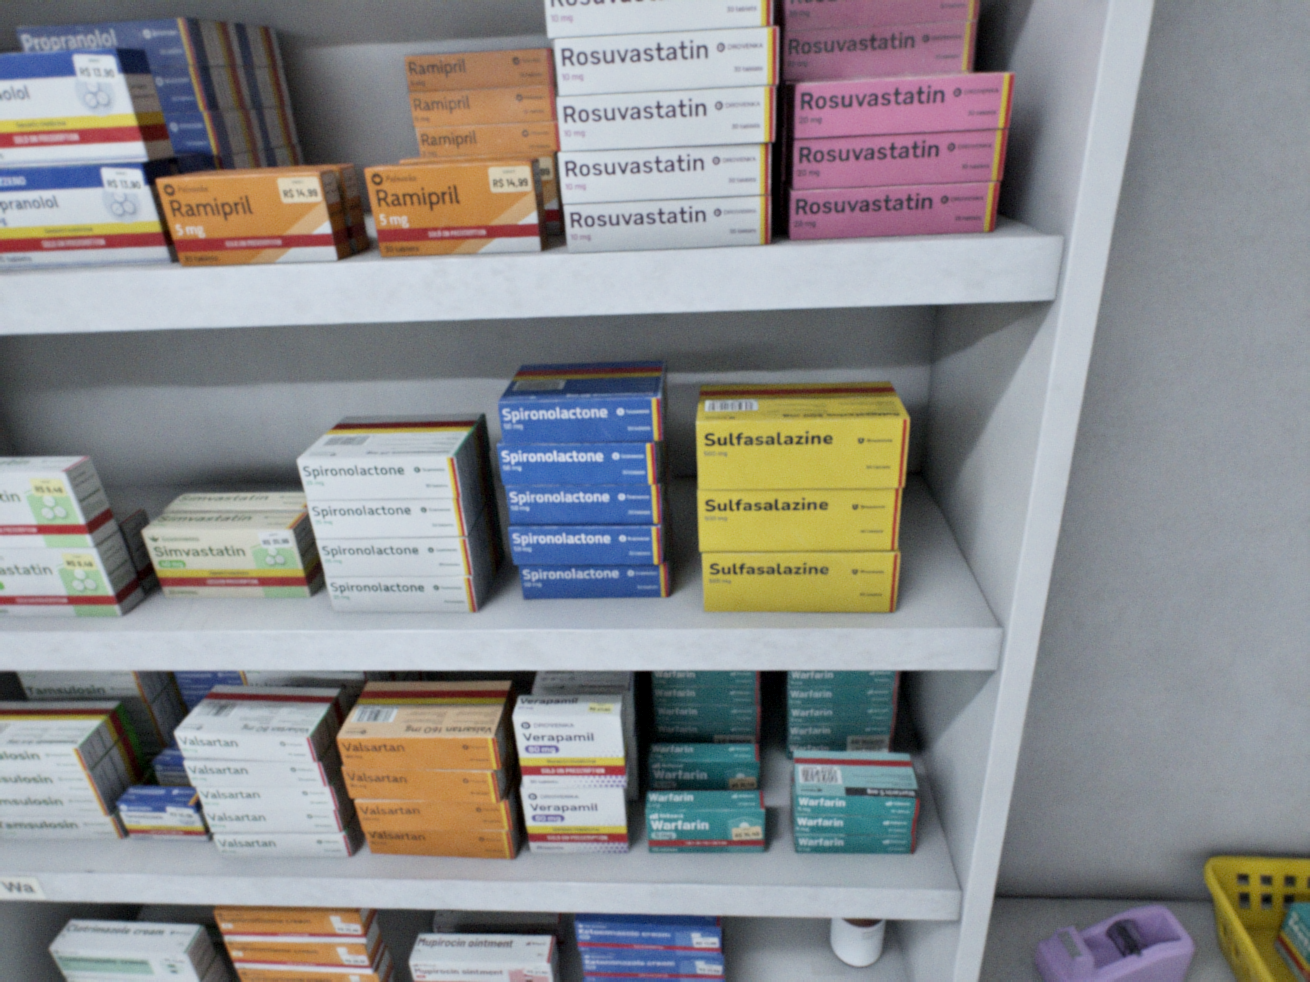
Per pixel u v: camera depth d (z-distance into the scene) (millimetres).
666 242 423
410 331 664
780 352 653
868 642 497
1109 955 824
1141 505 702
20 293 434
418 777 596
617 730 577
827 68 461
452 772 591
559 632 508
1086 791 842
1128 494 699
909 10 448
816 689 673
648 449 492
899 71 461
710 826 614
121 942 725
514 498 514
